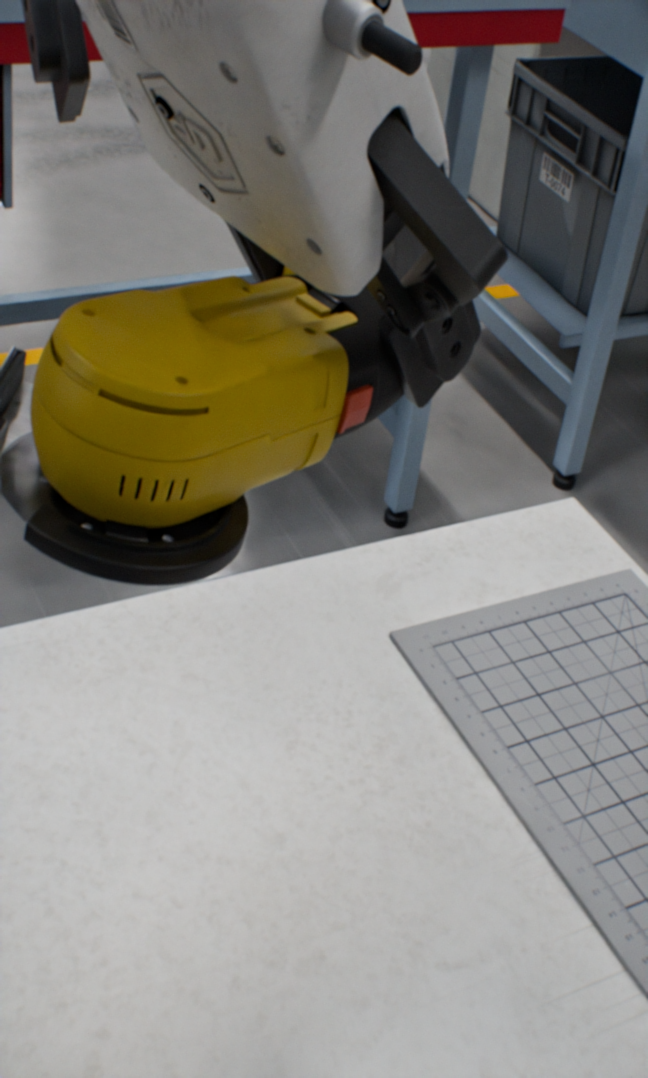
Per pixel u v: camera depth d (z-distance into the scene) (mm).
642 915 626
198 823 636
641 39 2269
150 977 569
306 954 588
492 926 614
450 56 3506
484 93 1998
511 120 2691
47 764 650
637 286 2588
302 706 705
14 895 591
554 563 830
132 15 337
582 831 661
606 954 610
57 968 566
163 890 604
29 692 685
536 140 2630
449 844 647
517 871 640
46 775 645
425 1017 572
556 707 727
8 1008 548
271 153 337
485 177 3450
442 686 727
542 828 659
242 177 362
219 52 317
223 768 664
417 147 350
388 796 665
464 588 799
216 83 329
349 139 338
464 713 713
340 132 334
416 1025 569
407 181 350
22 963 565
